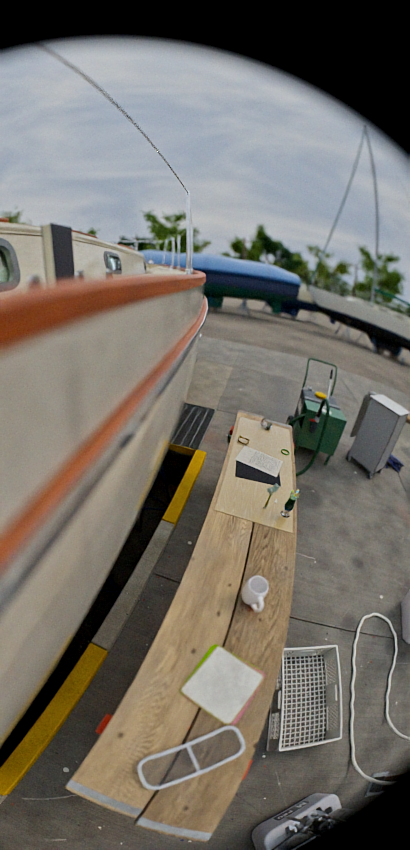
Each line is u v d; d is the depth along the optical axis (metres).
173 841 0.410
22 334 0.243
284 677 1.103
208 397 4.058
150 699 0.697
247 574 1.062
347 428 3.338
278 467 1.627
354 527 1.906
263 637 0.826
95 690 1.185
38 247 1.074
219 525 1.296
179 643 0.856
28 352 0.265
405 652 0.901
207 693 0.689
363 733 0.613
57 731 0.971
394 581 1.382
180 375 1.066
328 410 2.088
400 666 0.842
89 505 0.509
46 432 0.332
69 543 0.470
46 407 0.319
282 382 4.752
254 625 0.872
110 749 0.558
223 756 0.496
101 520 0.596
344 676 0.978
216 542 1.216
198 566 1.121
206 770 0.456
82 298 0.310
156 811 0.362
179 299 0.784
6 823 0.473
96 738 0.958
